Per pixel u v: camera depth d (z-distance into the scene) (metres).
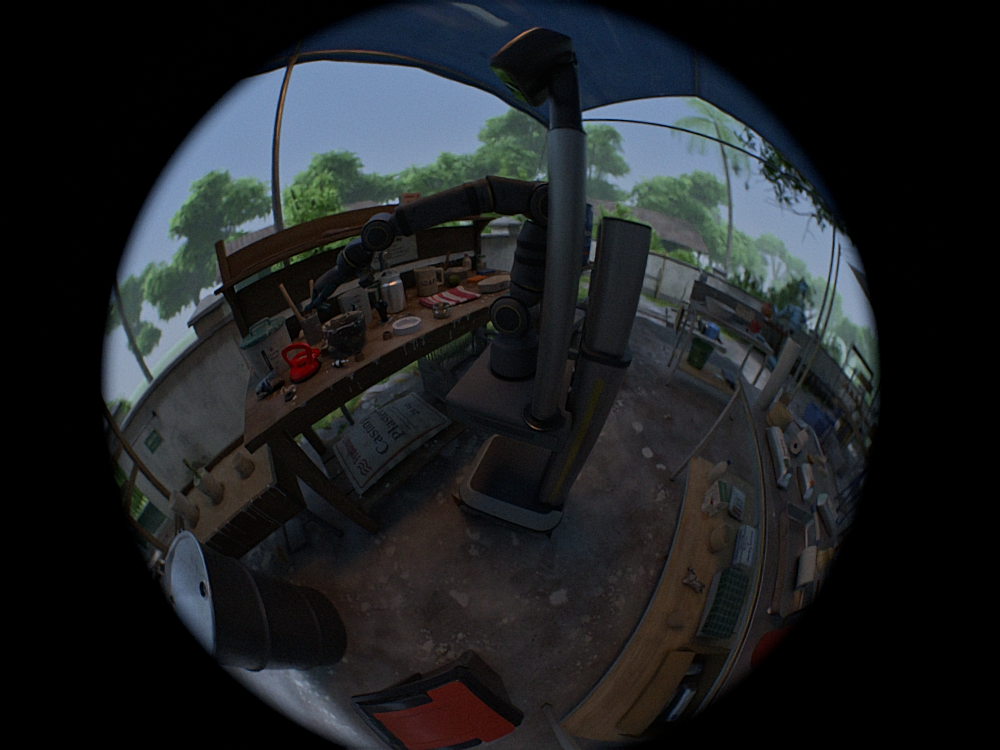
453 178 9.352
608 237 0.279
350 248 0.308
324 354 0.609
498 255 2.686
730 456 1.042
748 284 3.027
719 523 0.547
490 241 2.469
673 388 1.720
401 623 0.551
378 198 10.607
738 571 0.309
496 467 0.973
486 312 0.880
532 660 0.424
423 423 1.115
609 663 0.330
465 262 1.344
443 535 0.930
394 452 0.980
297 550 0.698
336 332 0.544
